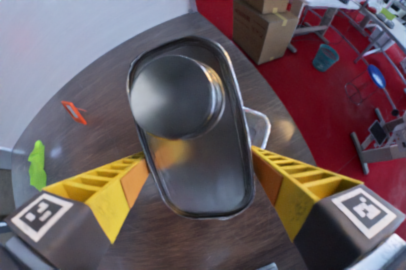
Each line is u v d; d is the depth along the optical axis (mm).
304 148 315
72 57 485
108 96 477
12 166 598
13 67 290
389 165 700
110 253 325
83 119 450
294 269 222
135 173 67
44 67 424
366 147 874
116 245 331
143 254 313
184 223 324
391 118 798
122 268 305
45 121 554
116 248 328
